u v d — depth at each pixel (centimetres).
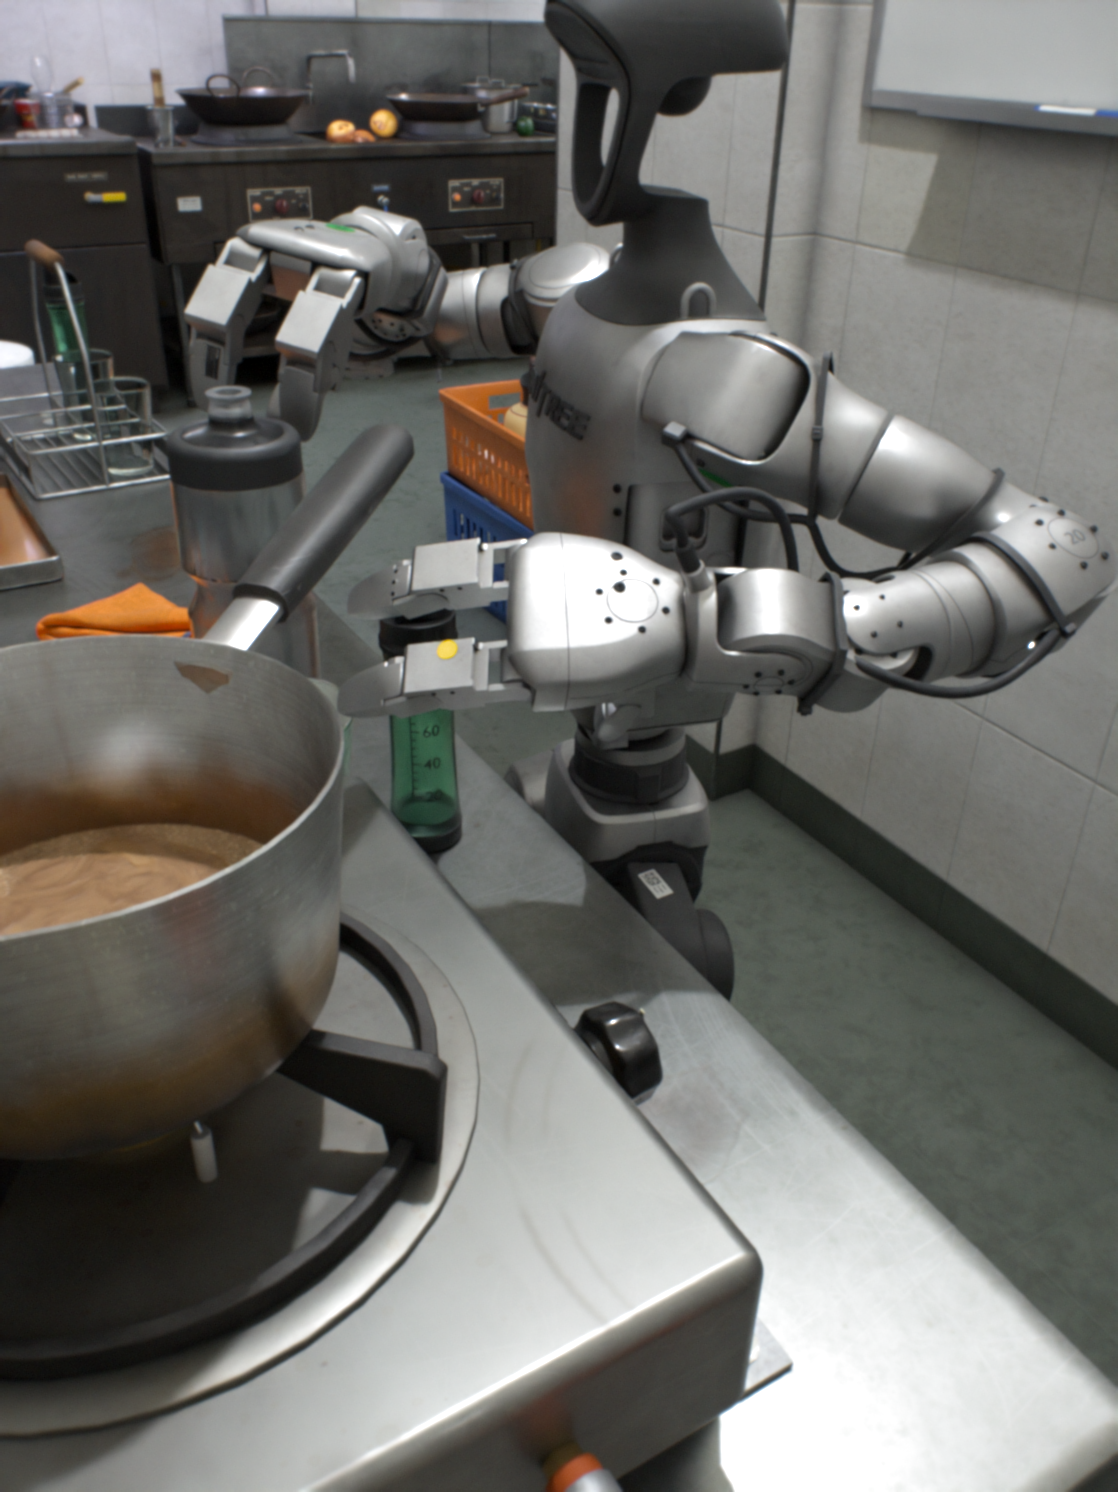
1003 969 191.2
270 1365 33.7
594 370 75.7
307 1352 34.2
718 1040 59.6
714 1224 38.1
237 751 43.1
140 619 91.7
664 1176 39.6
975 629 61.2
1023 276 157.8
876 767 205.2
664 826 93.8
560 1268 36.6
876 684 59.5
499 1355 34.2
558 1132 41.1
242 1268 36.3
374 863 53.7
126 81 468.9
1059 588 62.7
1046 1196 157.4
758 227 184.8
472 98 487.1
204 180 416.8
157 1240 37.0
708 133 189.2
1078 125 139.6
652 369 72.4
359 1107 38.9
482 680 57.9
